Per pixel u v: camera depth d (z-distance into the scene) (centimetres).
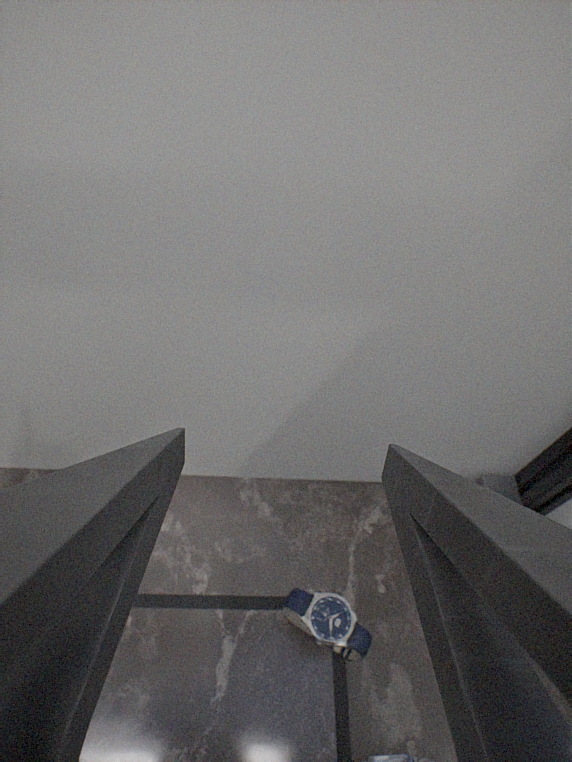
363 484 59.0
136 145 25.2
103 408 45.2
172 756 42.2
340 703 45.9
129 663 45.7
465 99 23.6
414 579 9.9
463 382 42.8
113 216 28.6
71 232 29.4
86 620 8.2
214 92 23.2
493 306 35.2
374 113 24.1
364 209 28.5
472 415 47.3
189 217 28.7
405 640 49.8
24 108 23.6
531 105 23.8
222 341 37.8
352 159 26.0
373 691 46.9
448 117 24.3
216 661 46.7
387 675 47.8
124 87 22.9
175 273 32.2
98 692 8.1
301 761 43.1
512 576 6.6
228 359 39.6
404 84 23.0
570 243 30.7
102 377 41.3
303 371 41.1
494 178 27.0
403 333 37.4
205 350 38.7
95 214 28.5
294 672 47.0
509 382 42.9
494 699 7.7
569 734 7.5
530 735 7.4
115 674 45.1
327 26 21.0
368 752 44.1
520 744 7.3
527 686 7.9
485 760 7.1
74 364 39.8
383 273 32.5
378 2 20.3
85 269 31.8
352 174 26.7
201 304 34.6
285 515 55.7
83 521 6.7
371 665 48.1
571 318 36.3
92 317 35.4
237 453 52.8
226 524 54.3
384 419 47.6
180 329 36.6
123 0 20.1
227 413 46.2
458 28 21.1
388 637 49.7
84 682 7.5
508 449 53.2
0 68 22.1
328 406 45.5
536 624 6.1
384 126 24.6
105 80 22.6
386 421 47.9
